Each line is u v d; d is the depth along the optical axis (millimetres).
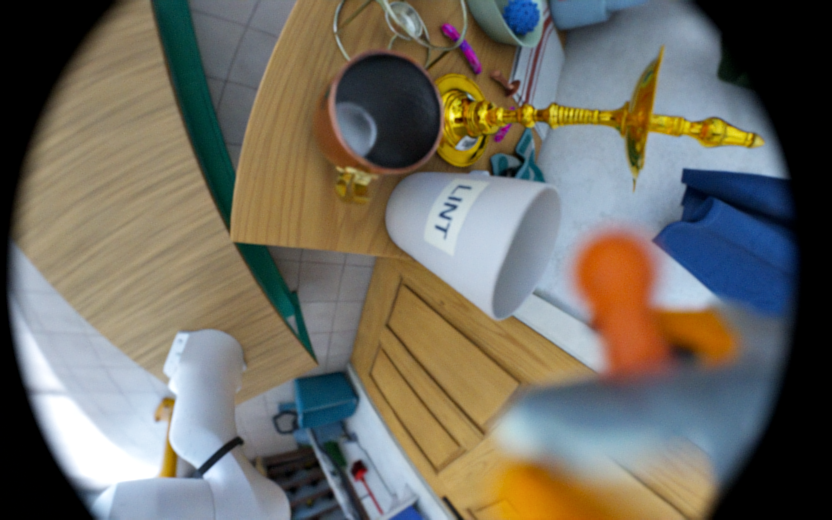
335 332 1048
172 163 177
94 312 144
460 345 572
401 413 767
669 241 179
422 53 164
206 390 218
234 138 451
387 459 827
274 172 156
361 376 1062
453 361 586
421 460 636
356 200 141
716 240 106
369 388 986
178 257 234
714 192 101
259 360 410
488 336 498
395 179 230
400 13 112
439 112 125
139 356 218
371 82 133
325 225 209
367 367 1008
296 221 189
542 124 335
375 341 950
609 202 279
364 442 1034
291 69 117
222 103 376
